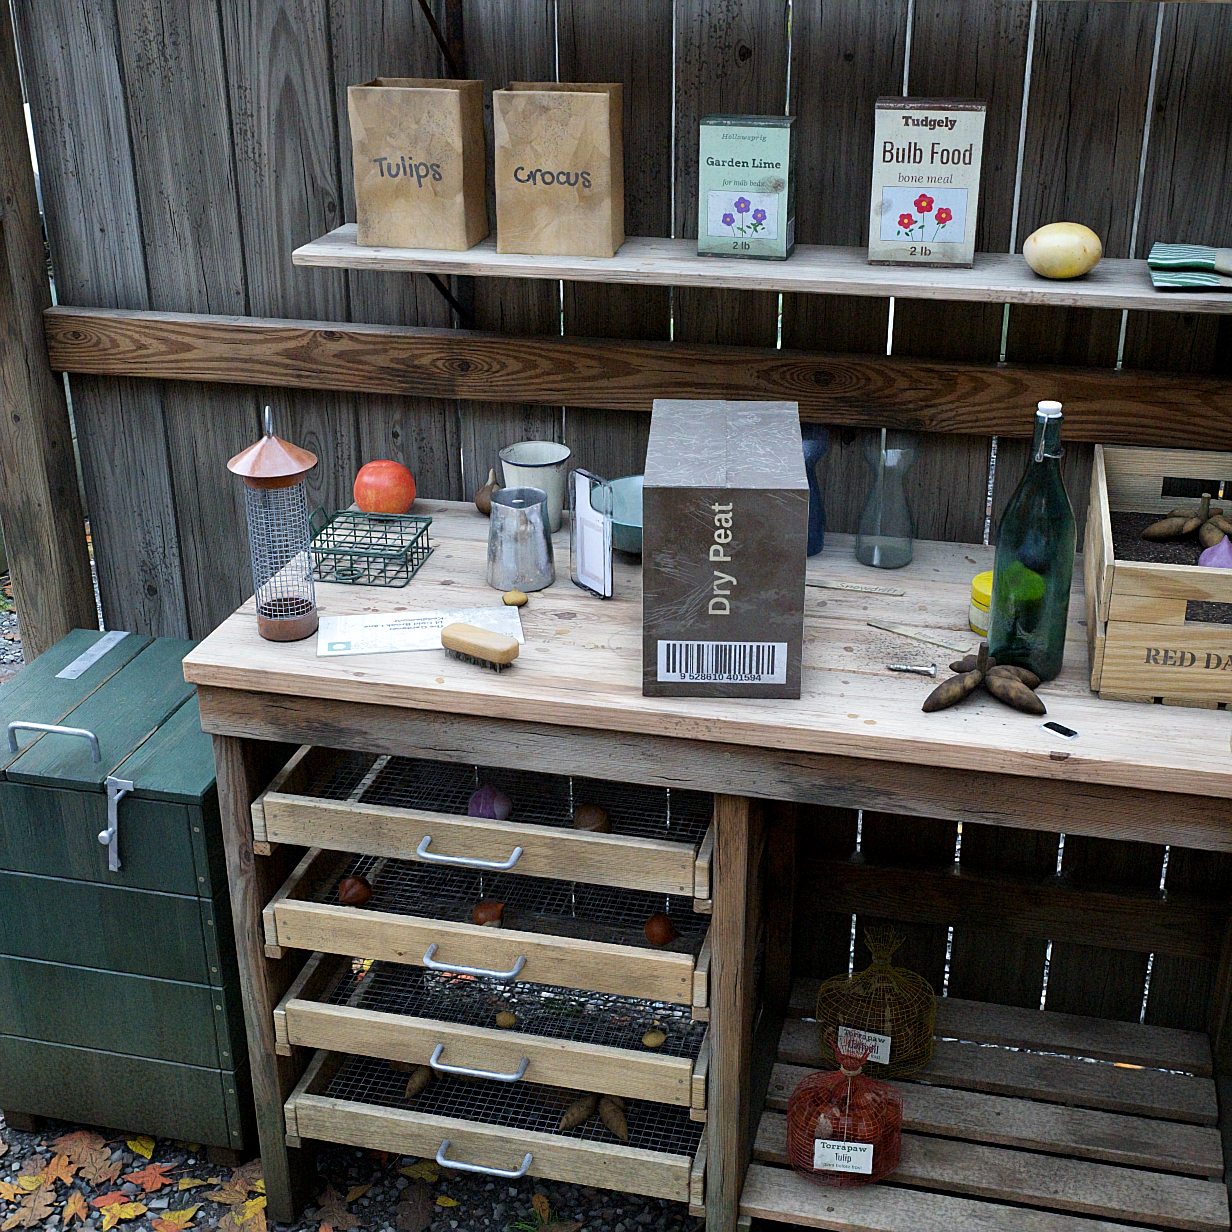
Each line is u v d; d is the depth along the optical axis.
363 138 2.069
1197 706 1.799
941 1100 2.285
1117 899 2.397
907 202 1.977
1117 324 2.113
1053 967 2.509
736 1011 1.973
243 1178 2.374
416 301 2.320
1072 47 1.997
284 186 2.298
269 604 1.998
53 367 2.453
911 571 2.144
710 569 1.764
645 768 1.846
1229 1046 2.340
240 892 2.077
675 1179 2.097
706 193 2.028
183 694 2.368
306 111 2.248
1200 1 1.777
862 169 2.110
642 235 2.210
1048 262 1.916
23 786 2.187
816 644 1.949
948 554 2.195
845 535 2.257
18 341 2.390
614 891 2.640
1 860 2.248
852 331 2.195
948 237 1.985
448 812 2.611
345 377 2.350
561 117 2.005
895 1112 2.138
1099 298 1.893
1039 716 1.785
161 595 2.614
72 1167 2.393
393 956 2.060
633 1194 2.346
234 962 2.275
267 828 2.026
